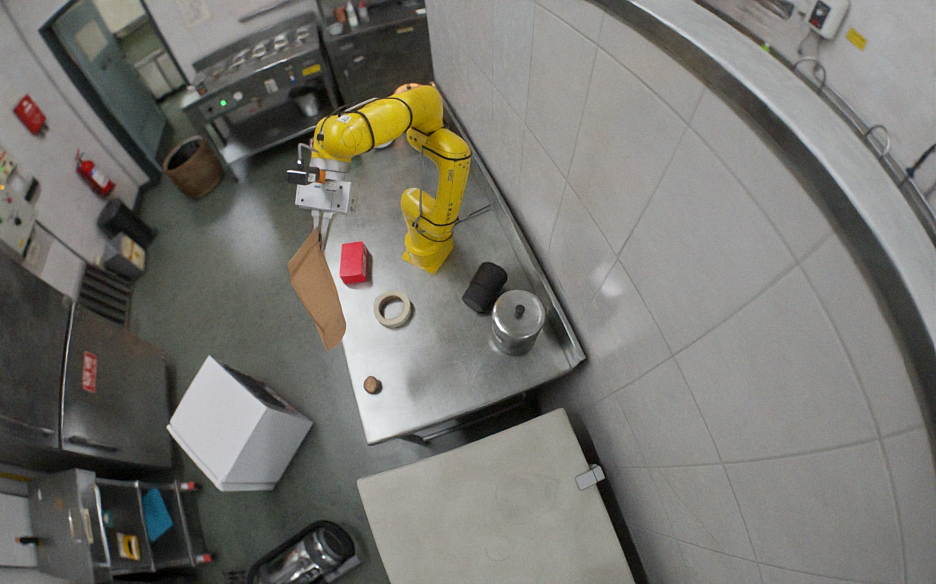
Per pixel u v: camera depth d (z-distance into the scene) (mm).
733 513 426
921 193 1021
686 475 558
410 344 1026
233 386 1364
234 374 1428
